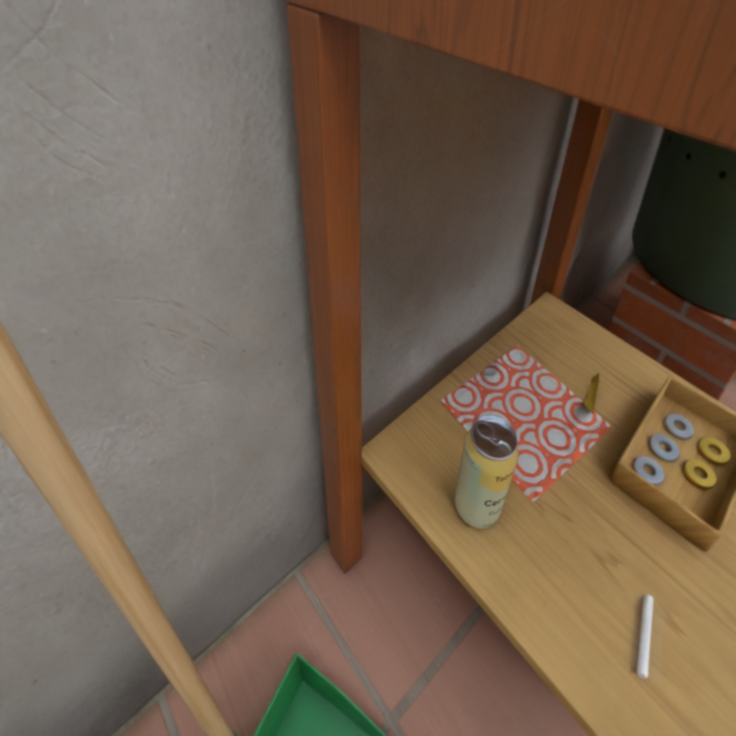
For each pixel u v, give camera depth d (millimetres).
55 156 326
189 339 470
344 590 799
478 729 669
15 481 410
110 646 587
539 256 963
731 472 642
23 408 215
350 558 800
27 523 435
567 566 568
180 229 412
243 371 539
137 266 401
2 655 481
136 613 331
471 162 659
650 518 606
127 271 397
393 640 747
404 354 763
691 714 470
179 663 397
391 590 798
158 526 554
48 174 328
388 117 519
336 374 543
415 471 658
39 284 355
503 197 761
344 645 745
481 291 850
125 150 355
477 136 642
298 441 670
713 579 555
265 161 440
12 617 469
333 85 372
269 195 460
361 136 504
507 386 756
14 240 331
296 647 743
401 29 280
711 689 483
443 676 713
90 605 534
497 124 661
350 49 368
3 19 280
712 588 548
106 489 480
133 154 360
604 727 463
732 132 174
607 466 658
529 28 219
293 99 431
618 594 545
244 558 707
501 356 800
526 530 599
